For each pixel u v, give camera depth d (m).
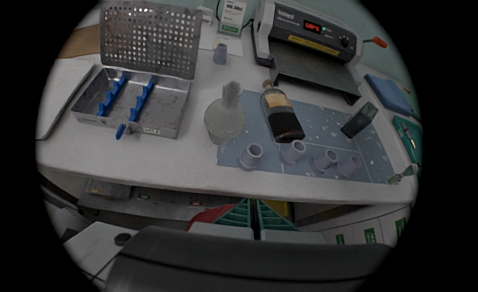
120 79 0.366
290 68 0.477
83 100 0.306
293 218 1.185
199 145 0.332
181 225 1.027
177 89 0.397
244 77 0.484
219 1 0.593
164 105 0.367
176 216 0.814
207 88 0.425
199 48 0.516
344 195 0.342
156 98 0.372
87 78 0.364
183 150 0.319
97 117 0.284
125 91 0.366
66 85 0.336
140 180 0.274
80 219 0.741
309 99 0.497
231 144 0.349
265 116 0.415
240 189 0.302
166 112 0.357
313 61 0.542
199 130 0.352
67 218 0.713
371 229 0.552
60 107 0.284
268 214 0.104
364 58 0.785
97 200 0.764
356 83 0.553
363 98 0.591
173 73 0.366
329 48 0.541
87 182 0.794
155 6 0.289
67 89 0.331
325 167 0.335
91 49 0.418
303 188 0.330
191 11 0.298
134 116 0.320
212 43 0.545
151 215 0.791
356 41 0.544
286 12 0.495
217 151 0.333
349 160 0.335
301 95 0.498
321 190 0.336
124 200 0.797
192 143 0.331
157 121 0.340
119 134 0.276
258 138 0.373
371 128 0.497
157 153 0.305
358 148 0.430
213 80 0.447
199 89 0.417
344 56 0.559
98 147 0.285
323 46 0.538
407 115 0.626
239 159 0.315
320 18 0.534
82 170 0.258
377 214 0.543
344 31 0.530
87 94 0.315
